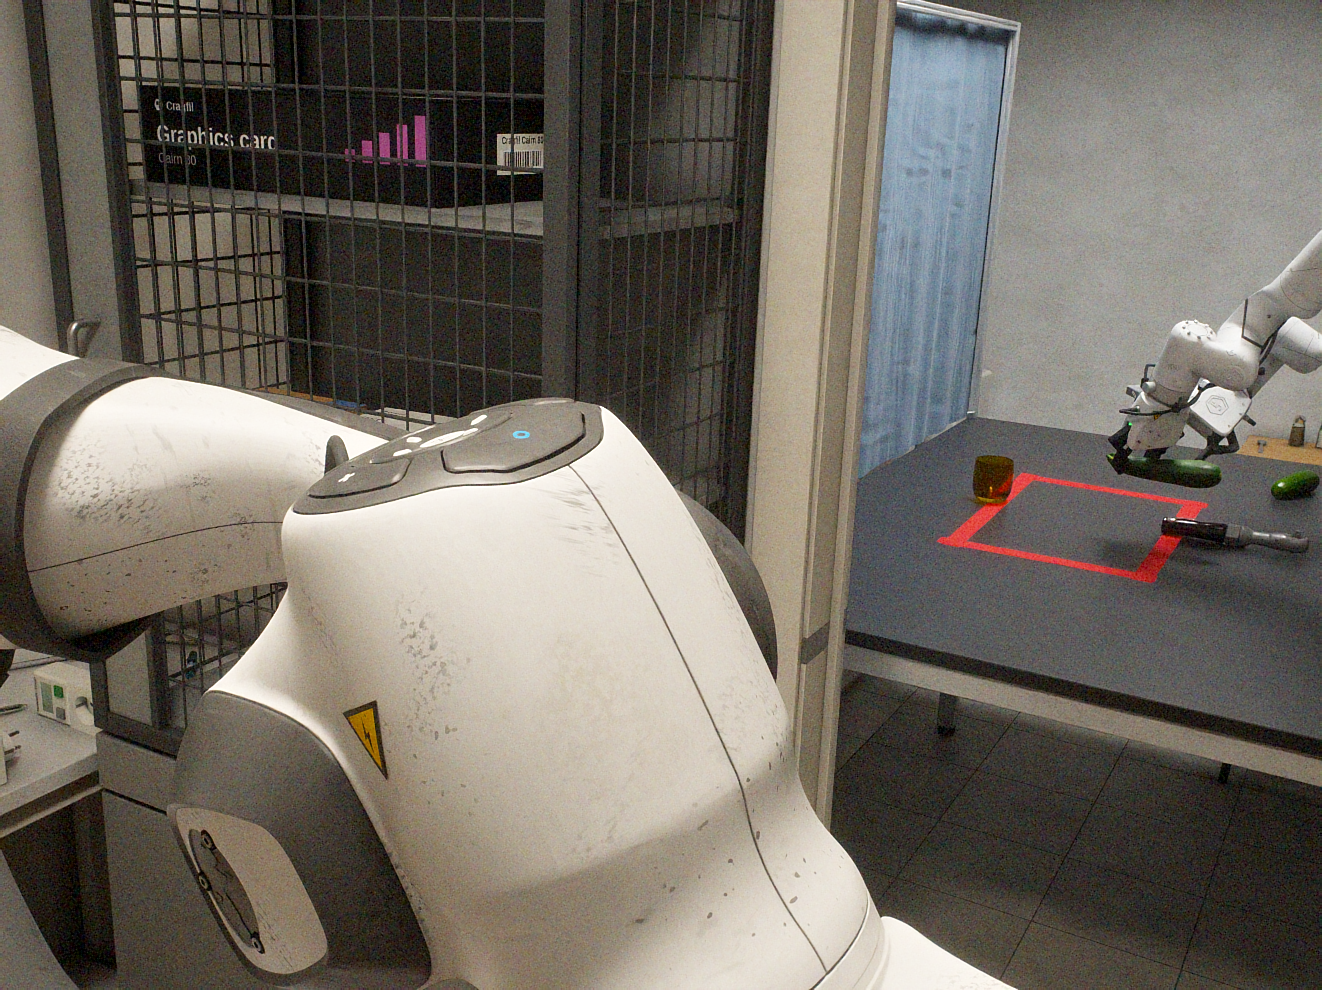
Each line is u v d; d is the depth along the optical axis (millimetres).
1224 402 2492
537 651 252
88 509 457
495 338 1631
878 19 1397
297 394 1637
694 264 1474
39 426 439
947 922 2863
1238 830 3280
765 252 1450
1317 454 3845
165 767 1557
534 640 252
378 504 264
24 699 1789
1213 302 4037
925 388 3179
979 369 3464
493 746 254
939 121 2950
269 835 296
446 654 254
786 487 1491
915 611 2145
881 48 1402
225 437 470
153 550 473
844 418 1518
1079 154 4125
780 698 292
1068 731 3763
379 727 266
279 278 1312
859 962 278
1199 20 3883
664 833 257
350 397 1770
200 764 320
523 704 252
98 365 475
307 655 289
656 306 1510
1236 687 1906
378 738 267
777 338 1454
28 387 456
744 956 263
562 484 261
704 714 264
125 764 1593
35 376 463
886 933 295
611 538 262
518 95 1129
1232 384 2269
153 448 463
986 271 3398
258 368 1734
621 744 255
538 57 1510
